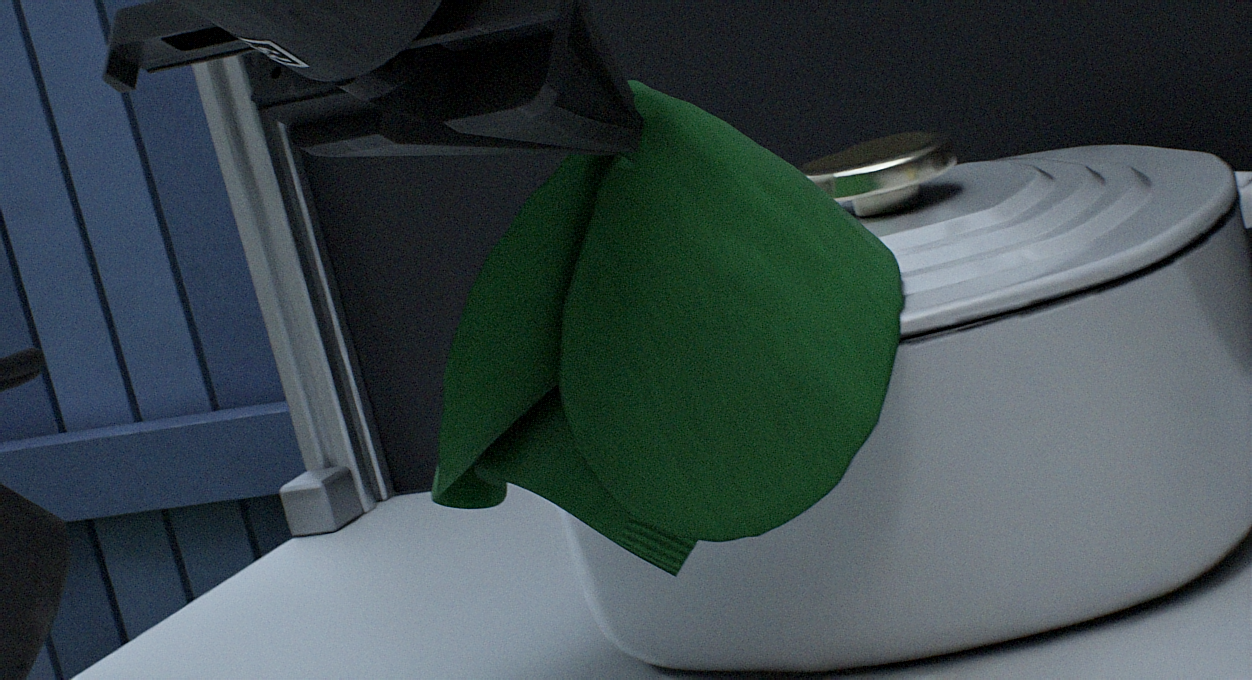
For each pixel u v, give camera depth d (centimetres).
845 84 112.3
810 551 89.1
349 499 121.6
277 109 83.3
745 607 90.6
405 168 120.1
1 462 420.1
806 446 86.6
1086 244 89.5
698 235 88.0
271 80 83.1
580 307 88.2
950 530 88.2
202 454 407.3
